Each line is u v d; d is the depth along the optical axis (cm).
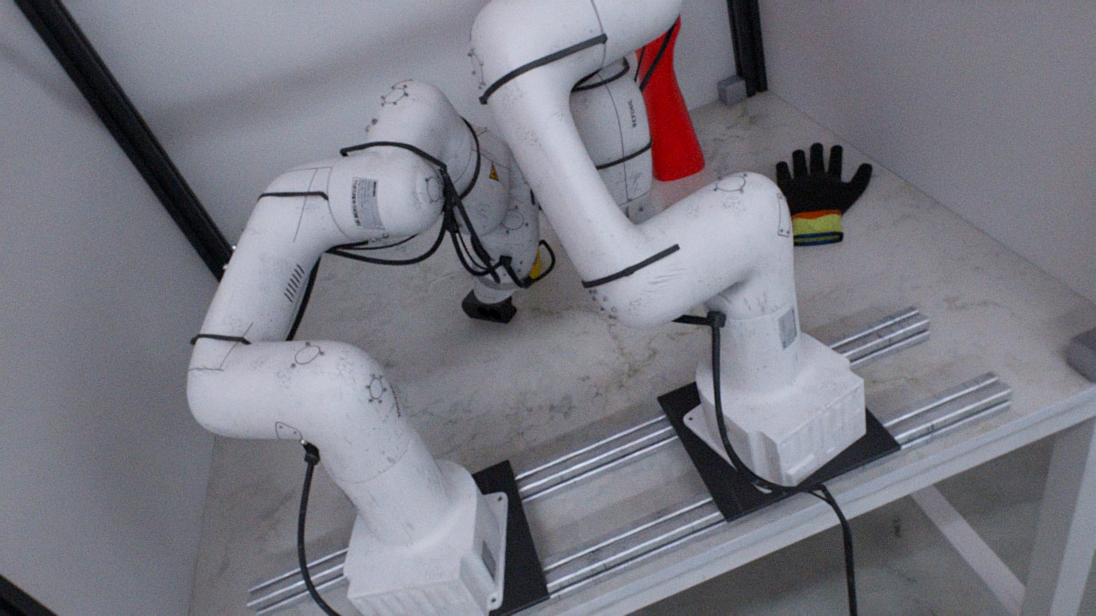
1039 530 98.2
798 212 104.8
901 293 90.1
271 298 67.3
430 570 65.3
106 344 89.0
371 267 129.7
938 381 79.1
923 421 72.4
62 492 71.8
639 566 72.6
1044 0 71.8
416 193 66.7
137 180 115.2
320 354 57.3
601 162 70.8
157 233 114.5
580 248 56.3
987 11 79.2
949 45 86.7
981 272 89.1
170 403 97.9
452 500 69.7
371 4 115.8
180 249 120.4
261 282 66.8
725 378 70.4
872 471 73.3
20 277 78.6
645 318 57.4
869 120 109.1
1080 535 92.9
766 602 149.6
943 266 91.6
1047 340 79.2
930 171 99.7
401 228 68.0
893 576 146.6
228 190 125.9
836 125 118.8
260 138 122.6
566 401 92.1
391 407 60.9
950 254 92.8
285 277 69.0
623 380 92.1
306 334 119.5
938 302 87.4
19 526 65.0
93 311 89.1
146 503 84.1
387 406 60.3
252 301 65.7
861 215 103.3
